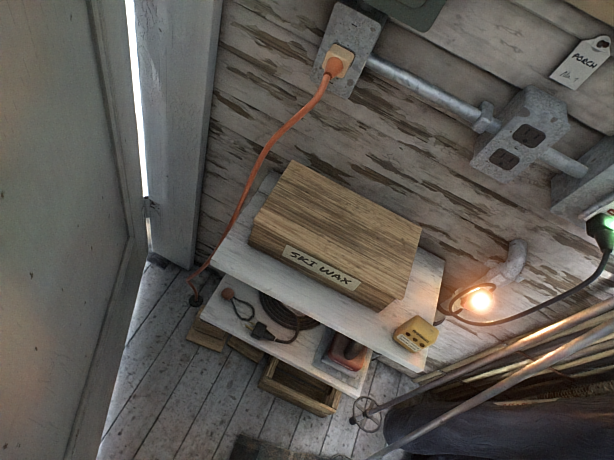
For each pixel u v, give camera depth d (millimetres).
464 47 464
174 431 952
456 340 950
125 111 640
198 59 588
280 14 521
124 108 631
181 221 972
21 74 331
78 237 544
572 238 612
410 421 987
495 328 861
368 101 567
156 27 574
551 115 436
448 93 485
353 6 441
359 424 992
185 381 1018
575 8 398
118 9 522
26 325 420
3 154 323
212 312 830
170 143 761
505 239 656
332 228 595
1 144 318
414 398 1173
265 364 1100
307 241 569
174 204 925
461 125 545
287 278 631
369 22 436
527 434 743
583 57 421
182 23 552
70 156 468
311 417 1060
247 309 856
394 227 633
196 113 673
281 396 1033
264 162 747
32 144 370
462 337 935
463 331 918
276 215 578
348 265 567
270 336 818
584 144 499
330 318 616
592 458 656
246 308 856
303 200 608
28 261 400
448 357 1037
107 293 769
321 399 1085
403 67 512
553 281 690
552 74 443
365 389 1144
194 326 1083
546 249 641
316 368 831
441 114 544
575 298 699
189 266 1157
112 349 845
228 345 1090
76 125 472
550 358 541
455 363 1018
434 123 555
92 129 531
